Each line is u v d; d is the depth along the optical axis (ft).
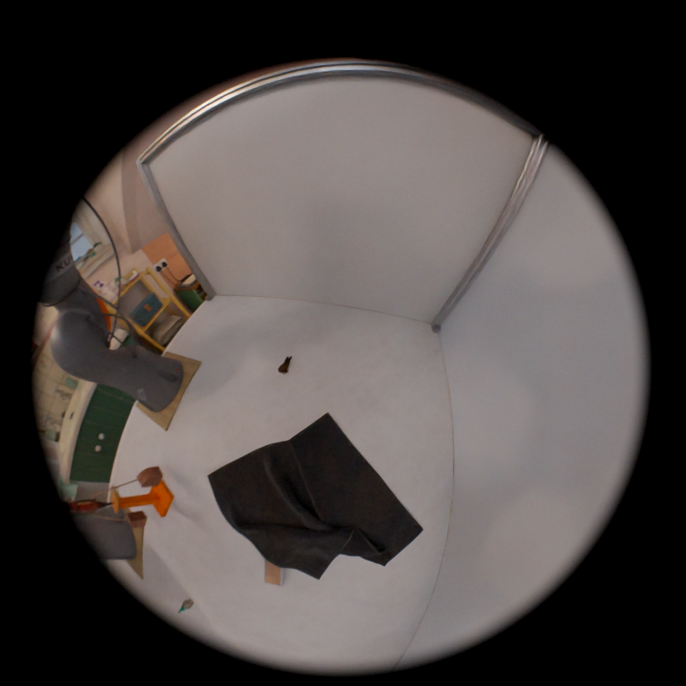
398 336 1.889
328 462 1.151
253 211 1.091
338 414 1.372
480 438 0.942
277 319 1.963
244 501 0.929
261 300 2.179
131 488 0.674
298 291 2.043
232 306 2.113
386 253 1.365
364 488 1.054
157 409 1.151
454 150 0.395
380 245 1.305
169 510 0.723
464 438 1.120
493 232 0.801
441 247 1.148
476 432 1.003
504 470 0.635
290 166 0.723
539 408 0.525
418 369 1.651
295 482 1.055
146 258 1.951
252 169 0.707
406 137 0.425
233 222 1.181
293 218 1.170
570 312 0.346
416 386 1.543
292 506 0.892
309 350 1.720
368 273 1.620
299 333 1.845
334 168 0.739
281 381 1.512
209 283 2.049
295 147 0.574
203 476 0.982
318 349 1.731
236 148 0.491
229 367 1.564
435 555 0.718
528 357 0.654
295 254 1.541
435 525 0.872
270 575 0.580
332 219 1.153
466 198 0.688
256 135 0.426
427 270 1.406
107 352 0.558
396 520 0.913
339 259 1.530
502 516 0.483
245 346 1.719
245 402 1.378
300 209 1.086
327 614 0.424
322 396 1.453
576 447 0.243
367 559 0.726
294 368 1.594
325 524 0.860
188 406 1.294
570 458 0.255
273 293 2.140
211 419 1.259
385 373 1.608
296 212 1.114
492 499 0.620
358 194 0.917
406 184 0.761
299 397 1.437
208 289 2.095
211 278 1.949
